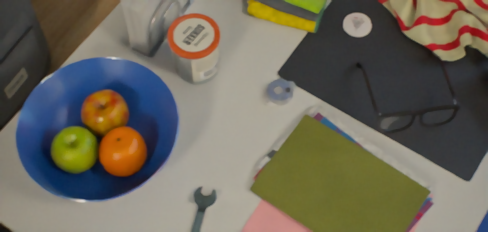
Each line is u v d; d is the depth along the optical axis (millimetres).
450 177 1293
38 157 1274
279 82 1365
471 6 1455
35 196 1285
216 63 1365
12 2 1481
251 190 1279
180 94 1378
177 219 1262
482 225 1544
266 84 1386
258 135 1336
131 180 1276
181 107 1365
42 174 1247
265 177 1277
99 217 1266
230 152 1320
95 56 1420
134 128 1339
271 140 1331
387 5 1463
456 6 1445
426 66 1398
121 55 1420
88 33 1789
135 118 1341
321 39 1429
